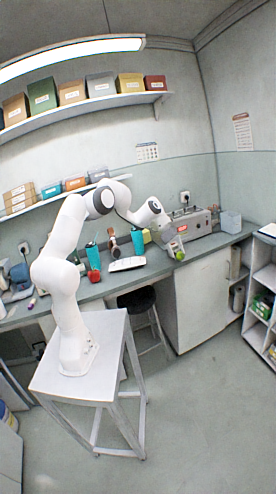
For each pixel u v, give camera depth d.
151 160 1.588
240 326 1.658
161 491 0.646
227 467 0.654
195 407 1.130
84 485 0.720
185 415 1.098
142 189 1.642
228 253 1.353
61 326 0.682
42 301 1.155
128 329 0.979
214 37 1.027
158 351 1.723
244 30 0.736
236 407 1.001
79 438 0.785
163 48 1.275
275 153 1.018
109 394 0.565
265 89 0.867
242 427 0.849
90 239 1.641
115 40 0.716
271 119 0.937
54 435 1.070
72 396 0.570
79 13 0.755
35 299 1.154
